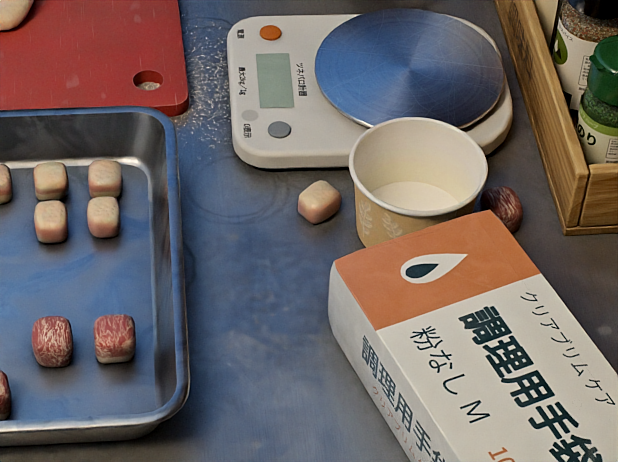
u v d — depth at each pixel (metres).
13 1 1.187
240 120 1.120
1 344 0.997
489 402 0.908
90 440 0.947
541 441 0.891
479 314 0.952
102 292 1.029
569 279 1.058
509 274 0.975
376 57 1.157
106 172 1.079
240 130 1.113
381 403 0.968
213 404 0.977
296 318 1.026
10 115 1.086
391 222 1.029
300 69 1.159
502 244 0.993
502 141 1.134
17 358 0.990
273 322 1.023
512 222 1.074
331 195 1.078
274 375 0.994
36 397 0.970
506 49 1.216
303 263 1.059
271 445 0.958
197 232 1.074
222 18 1.228
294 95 1.140
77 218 1.073
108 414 0.964
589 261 1.070
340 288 0.976
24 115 1.087
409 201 1.092
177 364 0.946
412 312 0.952
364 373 0.980
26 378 0.980
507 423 0.898
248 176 1.112
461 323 0.947
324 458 0.953
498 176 1.122
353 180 1.031
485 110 1.123
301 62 1.164
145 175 1.103
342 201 1.099
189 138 1.136
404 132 1.077
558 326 0.949
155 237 1.061
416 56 1.160
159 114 1.093
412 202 1.091
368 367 0.970
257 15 1.232
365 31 1.177
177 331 0.963
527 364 0.928
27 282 1.033
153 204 1.082
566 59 1.124
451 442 0.888
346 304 0.974
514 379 0.920
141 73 1.166
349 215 1.090
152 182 1.096
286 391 0.986
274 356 1.004
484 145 1.117
